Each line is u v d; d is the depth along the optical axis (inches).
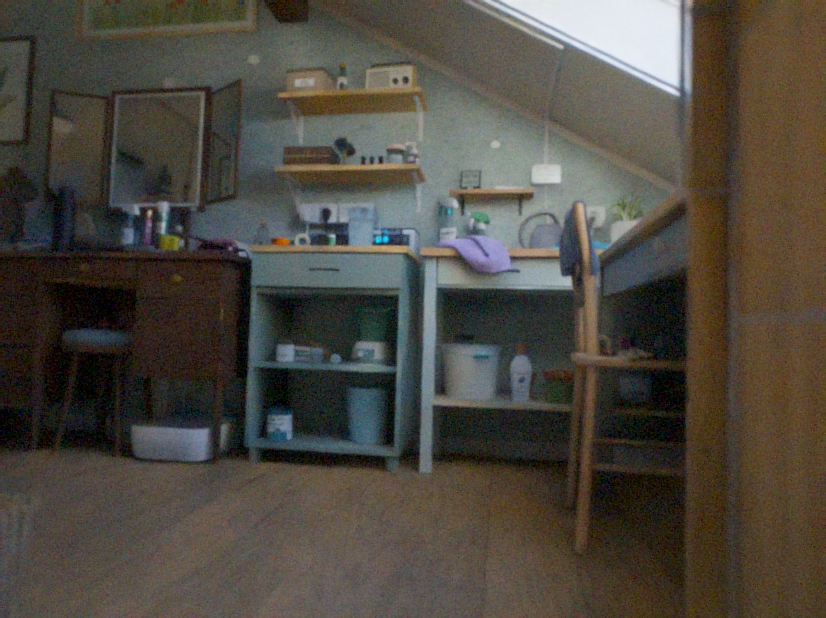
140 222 100.62
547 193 89.70
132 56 102.87
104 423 96.32
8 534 33.97
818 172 21.81
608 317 69.59
